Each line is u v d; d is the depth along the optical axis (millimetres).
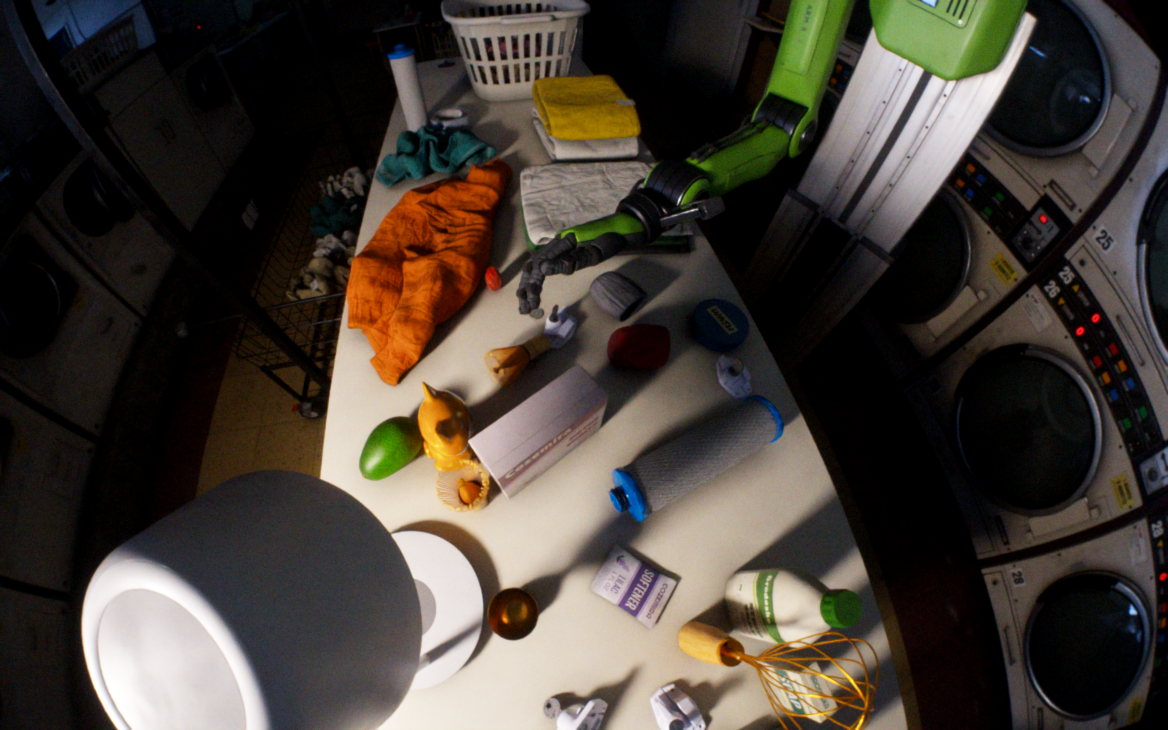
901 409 1468
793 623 283
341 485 494
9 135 746
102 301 1199
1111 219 446
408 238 699
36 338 812
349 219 1411
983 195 896
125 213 1198
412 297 604
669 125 2760
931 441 1292
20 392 765
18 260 711
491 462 398
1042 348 767
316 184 2408
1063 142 519
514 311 649
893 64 402
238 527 149
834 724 326
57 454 898
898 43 286
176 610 107
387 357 580
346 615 158
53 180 846
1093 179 469
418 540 443
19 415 741
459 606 406
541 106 895
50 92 233
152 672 97
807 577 299
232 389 1549
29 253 767
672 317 640
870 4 292
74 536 896
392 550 214
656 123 2772
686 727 334
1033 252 760
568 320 610
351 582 172
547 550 454
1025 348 822
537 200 737
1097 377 582
